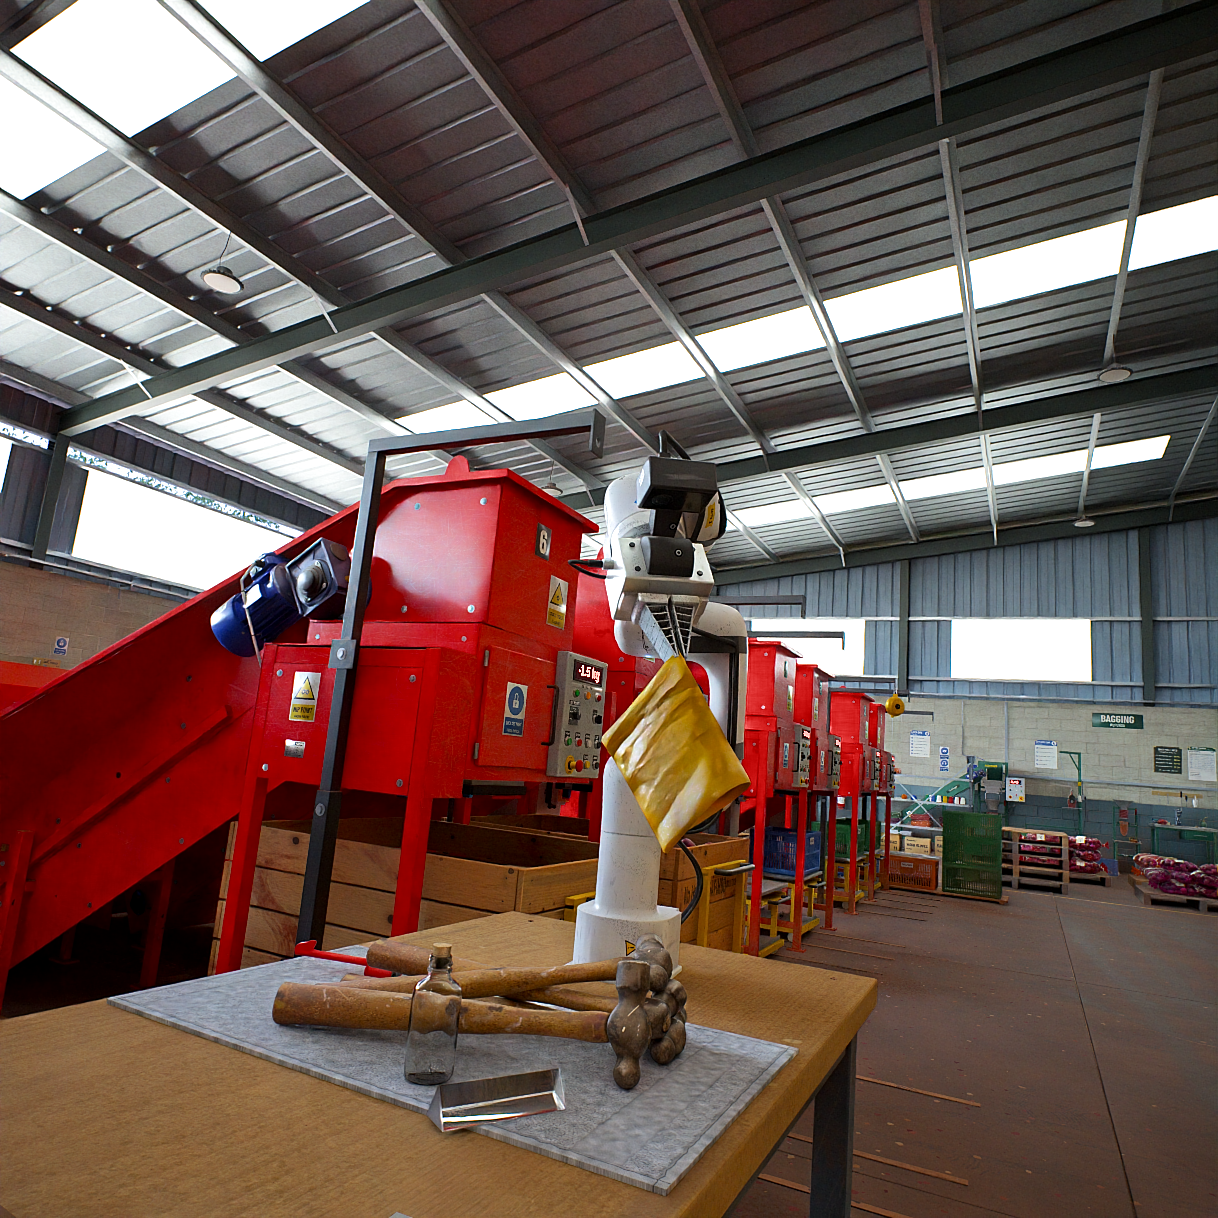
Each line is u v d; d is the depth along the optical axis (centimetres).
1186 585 1487.1
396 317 824.8
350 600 232.0
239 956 235.0
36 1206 44.0
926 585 1686.6
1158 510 1508.0
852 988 107.2
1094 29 574.1
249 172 690.7
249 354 918.7
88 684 298.8
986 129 661.4
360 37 574.3
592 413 206.7
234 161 678.4
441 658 220.0
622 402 1104.8
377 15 555.3
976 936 677.0
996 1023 424.3
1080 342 977.8
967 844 916.2
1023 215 764.0
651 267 829.8
